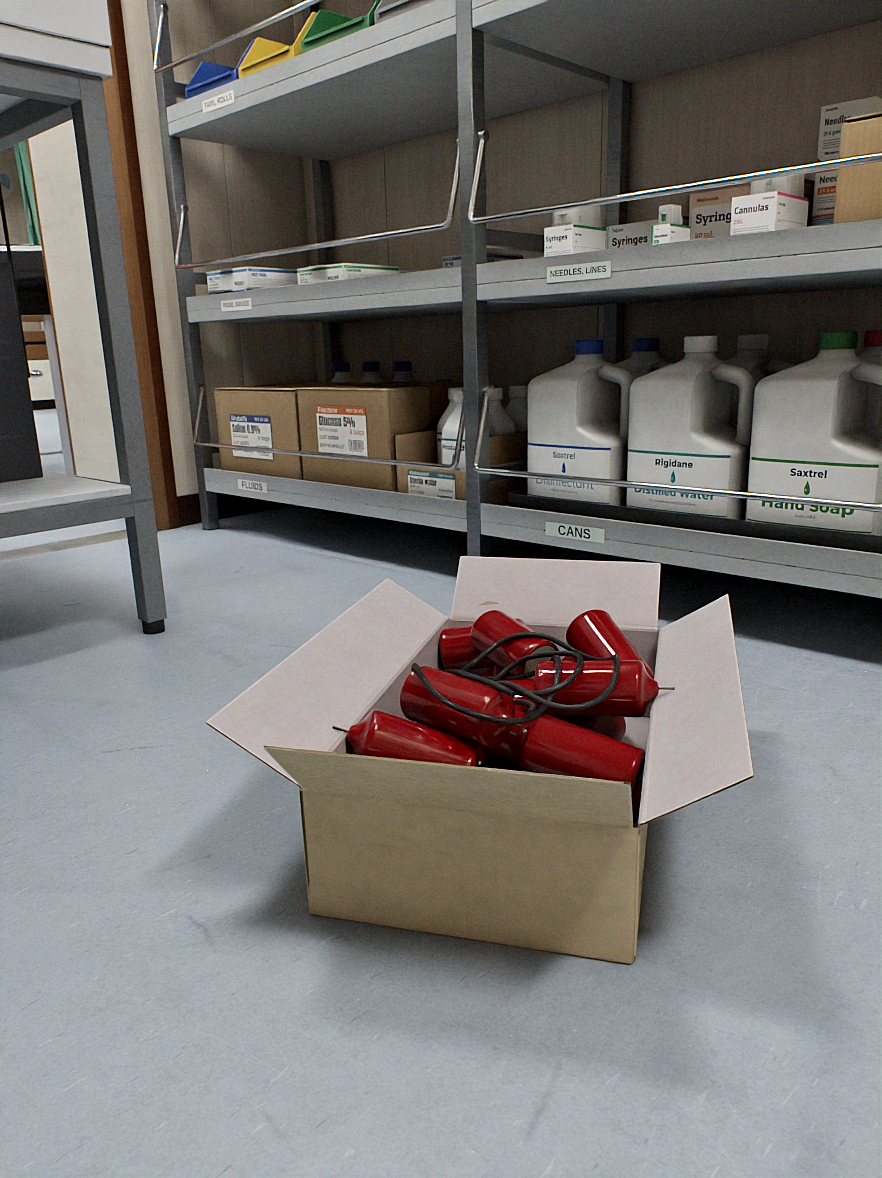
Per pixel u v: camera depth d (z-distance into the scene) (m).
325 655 0.799
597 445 1.369
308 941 0.628
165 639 1.305
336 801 0.621
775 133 1.447
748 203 1.124
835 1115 0.475
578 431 1.387
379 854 0.624
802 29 1.335
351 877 0.636
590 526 1.335
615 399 1.445
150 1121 0.485
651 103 1.580
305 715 0.705
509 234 1.426
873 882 0.675
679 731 0.663
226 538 2.001
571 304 1.651
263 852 0.742
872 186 1.006
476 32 1.293
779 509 1.190
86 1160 0.463
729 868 0.698
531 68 1.482
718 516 1.259
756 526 1.189
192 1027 0.552
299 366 2.336
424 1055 0.524
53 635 1.341
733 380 1.251
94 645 1.288
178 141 1.876
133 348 1.229
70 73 1.108
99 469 2.408
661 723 0.698
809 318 1.474
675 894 0.668
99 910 0.671
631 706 0.740
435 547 1.844
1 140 1.314
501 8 1.245
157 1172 0.455
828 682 1.064
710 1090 0.493
